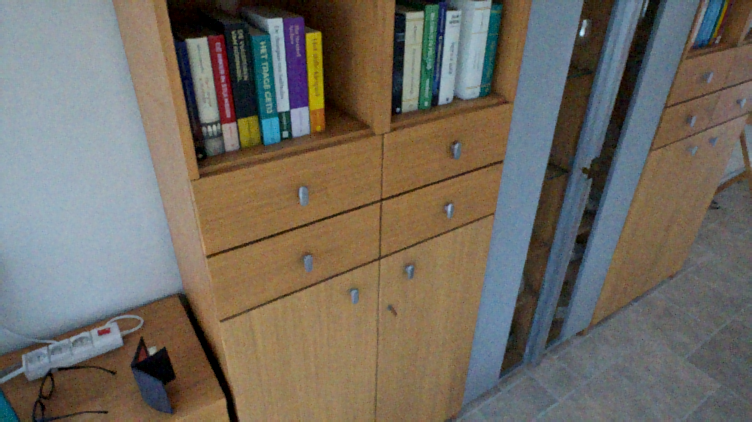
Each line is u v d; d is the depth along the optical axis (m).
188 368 1.187
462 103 1.187
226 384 1.201
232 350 1.074
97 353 1.210
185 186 0.889
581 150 1.547
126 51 1.042
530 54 1.203
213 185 0.870
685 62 1.653
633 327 2.389
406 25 1.022
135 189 1.225
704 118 1.951
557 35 1.228
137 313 1.344
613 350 2.260
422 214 1.231
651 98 1.648
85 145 1.115
